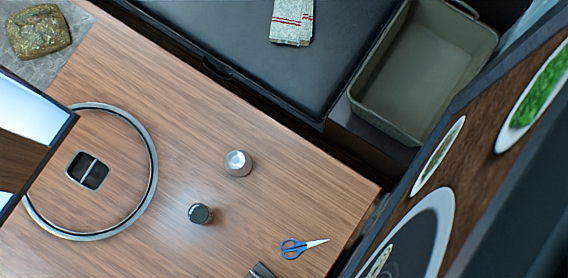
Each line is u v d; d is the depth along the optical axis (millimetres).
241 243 1881
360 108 2010
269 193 1901
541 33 895
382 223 1375
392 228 1214
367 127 2188
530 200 519
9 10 1983
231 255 1876
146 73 1955
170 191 1904
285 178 1907
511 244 514
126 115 1936
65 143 1927
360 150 2380
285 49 2245
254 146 1921
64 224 1893
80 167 1953
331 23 2255
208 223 1890
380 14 2266
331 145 2667
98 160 1954
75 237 1886
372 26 2259
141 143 1925
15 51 1912
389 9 2273
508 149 707
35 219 1894
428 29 2193
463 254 540
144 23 2746
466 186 799
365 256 1348
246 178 1908
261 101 2695
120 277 1870
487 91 1140
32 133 1167
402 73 2177
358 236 2360
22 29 1882
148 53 1963
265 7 2266
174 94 1945
